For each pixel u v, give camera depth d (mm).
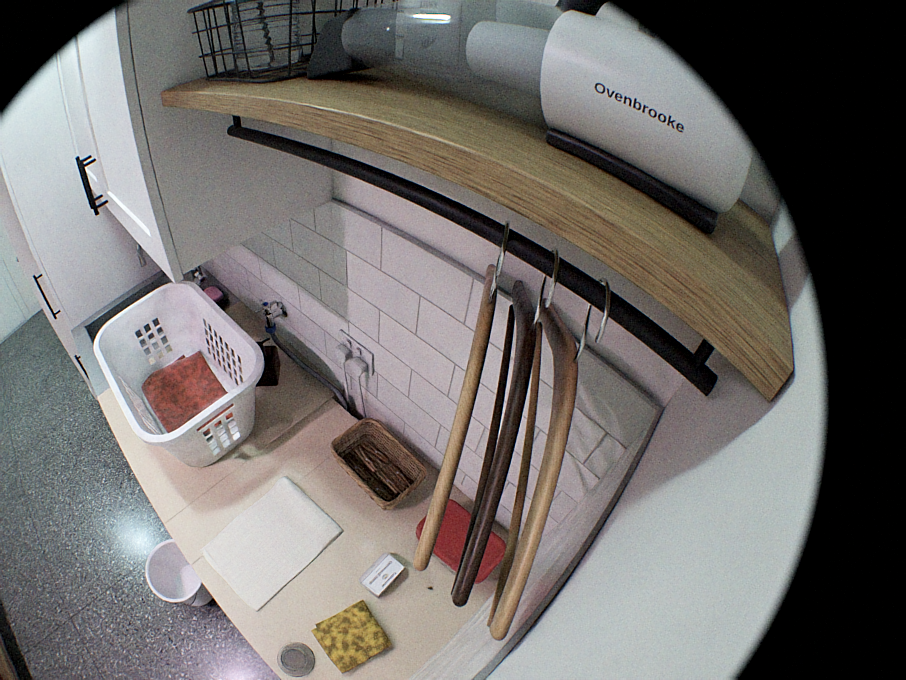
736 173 117
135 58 335
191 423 884
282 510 1027
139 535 1856
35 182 953
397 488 1052
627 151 168
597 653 156
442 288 700
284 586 917
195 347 1328
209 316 1148
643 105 133
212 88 343
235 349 1101
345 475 1093
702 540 134
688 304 145
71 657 1396
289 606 888
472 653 437
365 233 764
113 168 645
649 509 260
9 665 1113
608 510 397
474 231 334
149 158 468
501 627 302
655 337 252
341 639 826
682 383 436
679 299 147
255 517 1012
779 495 84
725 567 98
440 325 761
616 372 513
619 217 156
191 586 1722
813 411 79
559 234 183
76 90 590
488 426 819
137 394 1187
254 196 649
